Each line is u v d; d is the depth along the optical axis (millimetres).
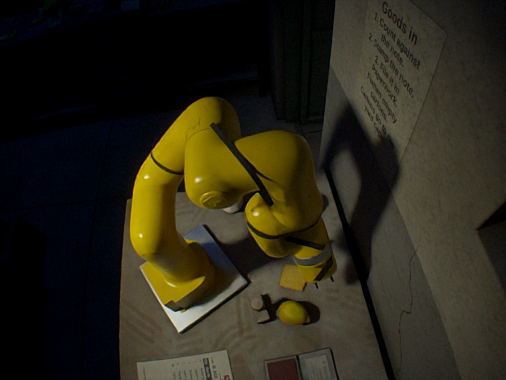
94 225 1675
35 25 1672
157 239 457
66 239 1603
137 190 507
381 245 574
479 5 238
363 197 648
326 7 1554
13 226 1339
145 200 489
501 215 280
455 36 283
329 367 547
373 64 497
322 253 544
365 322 610
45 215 1703
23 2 1866
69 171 1939
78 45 1703
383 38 443
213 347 581
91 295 1396
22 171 1935
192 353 570
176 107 2326
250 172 349
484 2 230
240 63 2339
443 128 334
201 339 592
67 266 1492
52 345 1188
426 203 393
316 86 1964
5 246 1248
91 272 1482
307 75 1843
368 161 592
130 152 2045
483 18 237
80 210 1739
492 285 262
